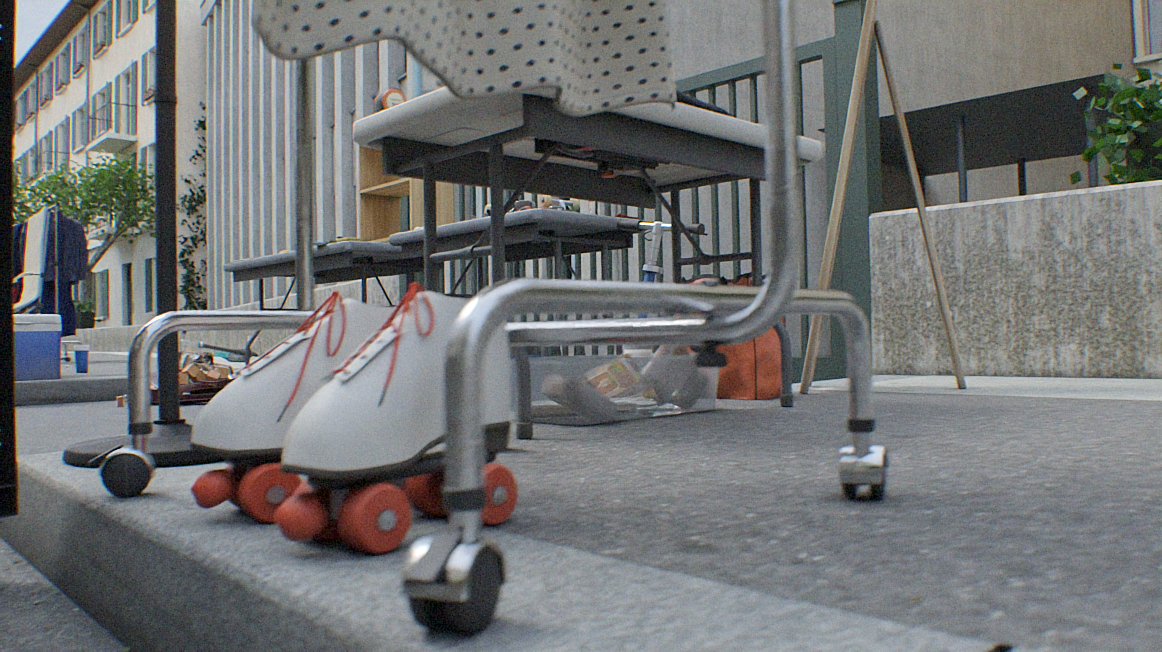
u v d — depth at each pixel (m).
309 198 1.229
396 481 0.907
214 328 1.061
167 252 1.350
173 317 1.023
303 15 0.801
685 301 0.676
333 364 0.886
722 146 1.812
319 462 0.684
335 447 0.689
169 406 1.347
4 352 1.086
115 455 0.976
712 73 3.945
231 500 0.880
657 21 1.052
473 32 0.919
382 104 1.723
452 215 4.242
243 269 4.712
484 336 0.538
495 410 0.842
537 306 0.572
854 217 3.411
